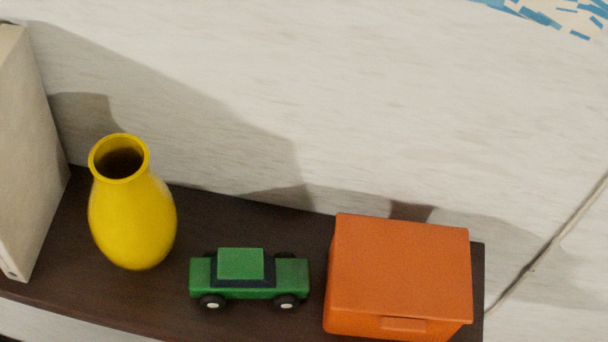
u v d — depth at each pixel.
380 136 0.510
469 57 0.422
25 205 0.513
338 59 0.447
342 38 0.430
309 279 0.546
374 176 0.557
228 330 0.540
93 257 0.566
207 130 0.542
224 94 0.499
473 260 0.605
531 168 0.509
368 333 0.536
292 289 0.540
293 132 0.525
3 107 0.438
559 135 0.469
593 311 0.717
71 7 0.442
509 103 0.452
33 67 0.477
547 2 0.368
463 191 0.553
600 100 0.428
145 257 0.512
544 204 0.548
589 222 0.559
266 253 0.542
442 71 0.438
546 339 0.807
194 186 0.621
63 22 0.457
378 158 0.535
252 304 0.557
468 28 0.401
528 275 0.647
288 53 0.450
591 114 0.442
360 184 0.571
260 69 0.469
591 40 0.384
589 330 0.767
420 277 0.514
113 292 0.548
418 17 0.402
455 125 0.483
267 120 0.518
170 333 0.532
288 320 0.551
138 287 0.554
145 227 0.487
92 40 0.470
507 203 0.557
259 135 0.536
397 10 0.400
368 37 0.425
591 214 0.548
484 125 0.477
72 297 0.540
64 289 0.544
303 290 0.541
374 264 0.517
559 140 0.474
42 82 0.523
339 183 0.575
